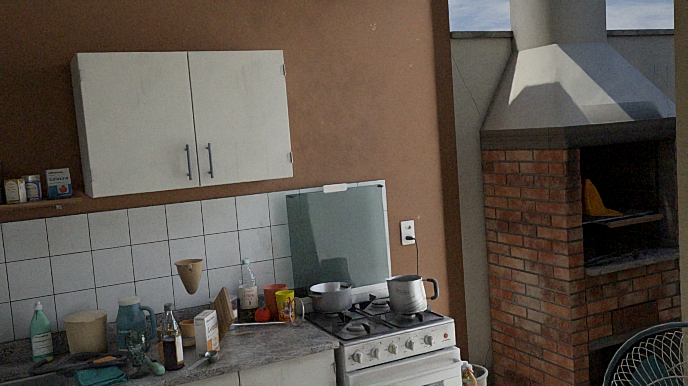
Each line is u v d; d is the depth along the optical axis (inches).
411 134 133.23
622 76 132.93
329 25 124.24
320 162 124.90
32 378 100.27
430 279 112.91
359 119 127.99
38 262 104.60
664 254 130.10
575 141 120.40
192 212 114.60
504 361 141.25
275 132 107.89
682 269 53.04
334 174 126.29
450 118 137.08
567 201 120.97
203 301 116.27
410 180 133.69
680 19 50.92
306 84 122.85
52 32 104.05
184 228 114.15
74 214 106.57
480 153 140.85
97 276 108.46
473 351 142.75
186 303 115.00
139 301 103.41
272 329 110.08
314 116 123.88
